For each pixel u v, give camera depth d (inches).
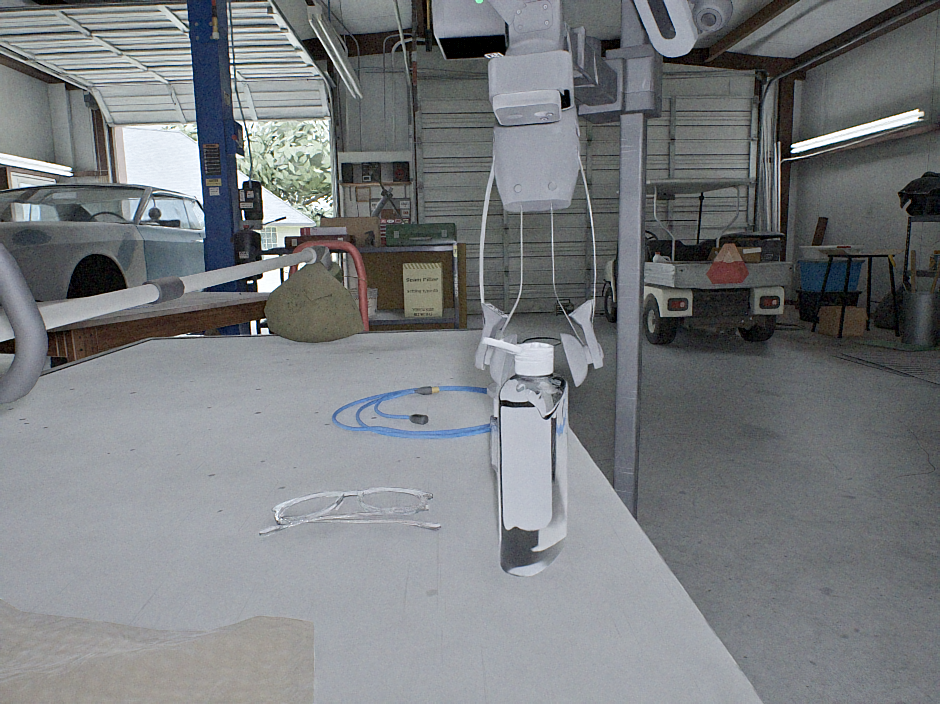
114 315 79.53
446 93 331.38
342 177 333.34
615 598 15.54
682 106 335.86
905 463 104.34
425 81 329.90
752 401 148.12
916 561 72.32
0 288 19.68
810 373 177.29
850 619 61.72
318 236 147.56
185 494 22.86
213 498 22.45
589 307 16.69
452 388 38.46
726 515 86.86
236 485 23.68
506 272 346.15
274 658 13.24
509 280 348.84
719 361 198.33
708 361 198.77
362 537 19.21
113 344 79.90
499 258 346.12
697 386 164.93
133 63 272.65
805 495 92.71
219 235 186.89
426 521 20.25
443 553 18.10
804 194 347.63
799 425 127.92
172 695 12.15
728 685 12.28
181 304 93.88
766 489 95.49
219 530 19.84
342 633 14.36
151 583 16.65
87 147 336.02
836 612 63.03
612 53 36.00
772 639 59.17
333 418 32.11
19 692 11.84
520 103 14.68
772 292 221.01
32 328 20.12
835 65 314.14
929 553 74.03
